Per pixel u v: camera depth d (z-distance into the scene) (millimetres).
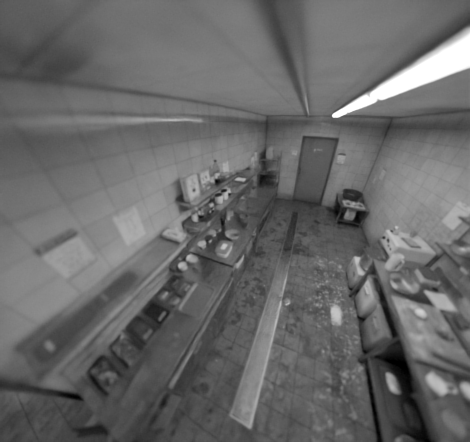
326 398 1338
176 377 1077
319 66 695
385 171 3101
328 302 2208
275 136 4386
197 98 1494
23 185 644
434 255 1564
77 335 783
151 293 1531
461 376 851
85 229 935
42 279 768
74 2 278
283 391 1409
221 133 2237
